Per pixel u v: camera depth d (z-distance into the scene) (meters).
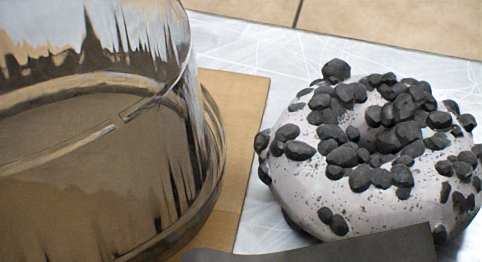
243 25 0.476
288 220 0.407
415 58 0.465
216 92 0.449
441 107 0.414
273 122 0.445
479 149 0.403
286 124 0.405
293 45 0.469
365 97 0.413
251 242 0.411
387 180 0.386
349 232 0.388
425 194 0.386
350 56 0.465
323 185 0.390
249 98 0.447
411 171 0.391
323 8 1.709
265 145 0.415
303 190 0.393
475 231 0.413
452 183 0.390
